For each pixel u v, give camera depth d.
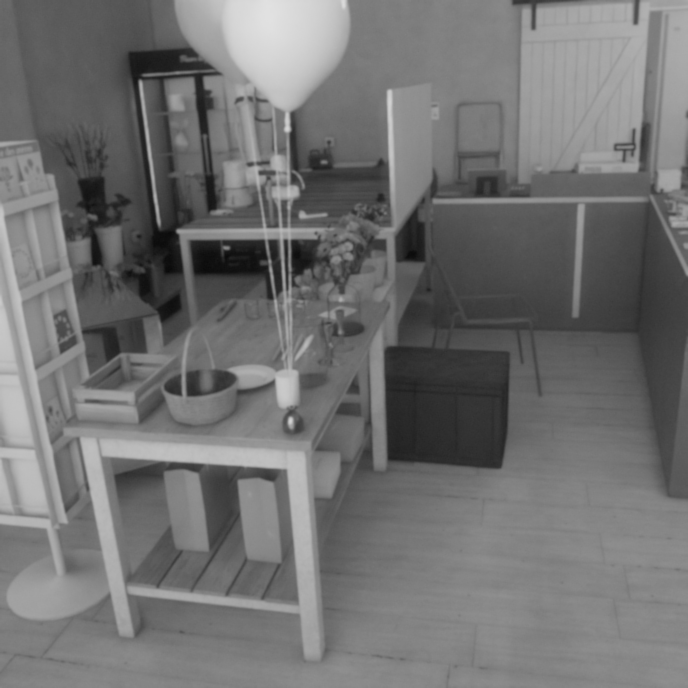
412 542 2.857
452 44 6.461
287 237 4.267
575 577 2.609
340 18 1.538
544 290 4.967
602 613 2.429
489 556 2.750
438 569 2.693
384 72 6.663
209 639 2.408
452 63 6.515
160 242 6.968
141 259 5.587
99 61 6.114
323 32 1.515
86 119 5.960
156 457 2.166
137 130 6.771
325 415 2.143
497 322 3.905
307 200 5.165
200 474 2.406
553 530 2.883
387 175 6.478
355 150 6.959
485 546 2.809
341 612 2.502
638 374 4.275
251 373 2.460
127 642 2.411
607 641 2.308
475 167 6.780
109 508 2.260
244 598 2.276
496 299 5.058
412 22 6.468
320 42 1.522
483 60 6.452
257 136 4.831
